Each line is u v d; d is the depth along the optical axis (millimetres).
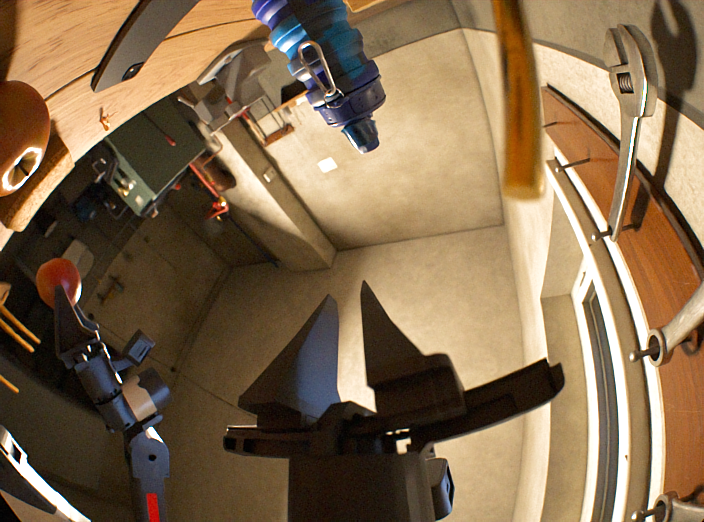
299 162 2047
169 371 2580
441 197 2000
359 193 2173
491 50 638
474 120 1447
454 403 66
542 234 670
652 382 120
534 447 648
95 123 182
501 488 827
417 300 1980
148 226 2674
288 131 1812
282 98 1541
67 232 1619
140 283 2484
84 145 194
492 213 1980
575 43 176
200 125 1618
